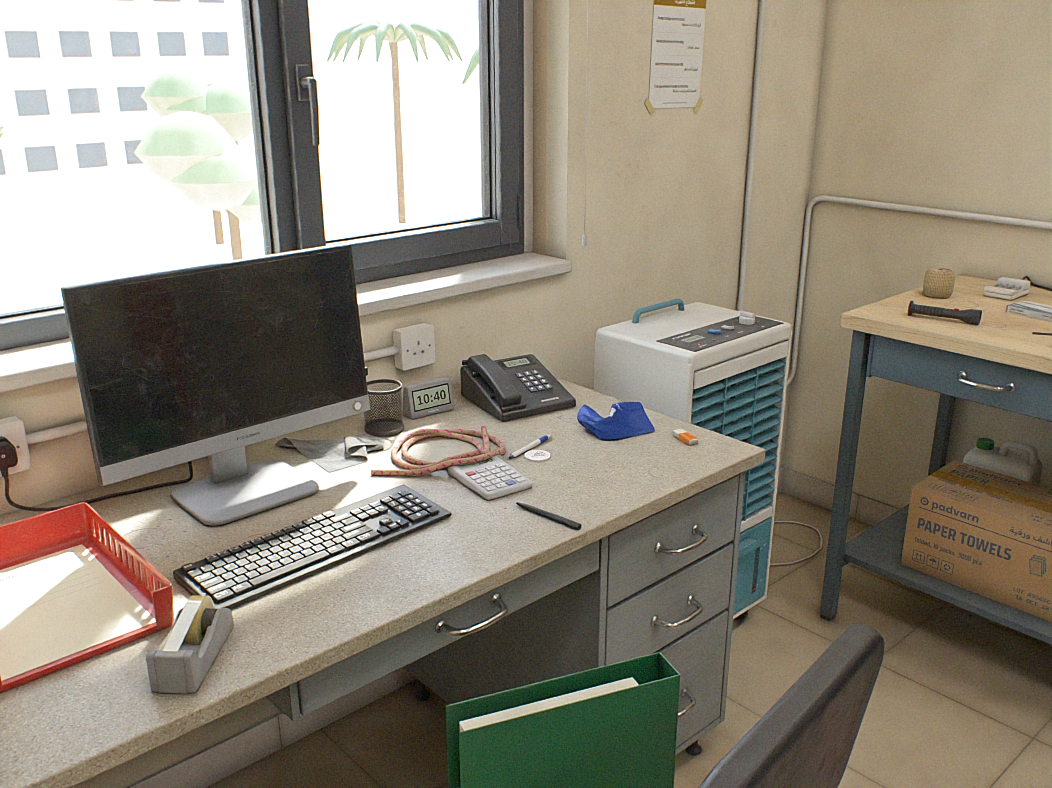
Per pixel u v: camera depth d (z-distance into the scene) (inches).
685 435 76.33
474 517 64.13
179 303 60.28
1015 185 103.13
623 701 45.33
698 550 74.15
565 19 88.03
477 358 84.40
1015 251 104.69
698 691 79.61
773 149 114.21
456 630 56.24
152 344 59.56
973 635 102.04
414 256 87.41
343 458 73.19
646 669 47.88
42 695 46.50
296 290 65.61
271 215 78.84
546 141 93.48
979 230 107.05
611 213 97.99
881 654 42.20
